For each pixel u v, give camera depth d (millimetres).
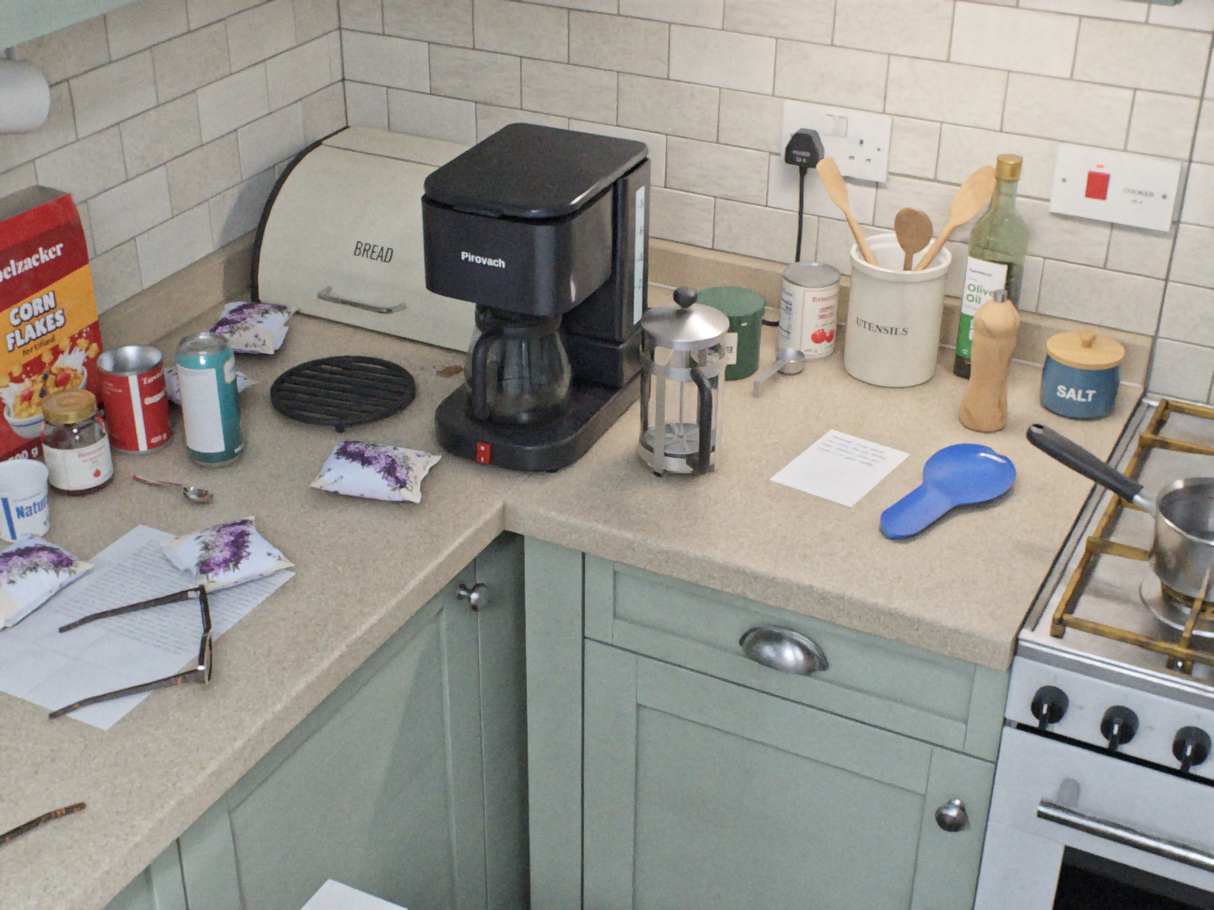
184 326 2333
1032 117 2110
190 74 2264
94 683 1644
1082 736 1751
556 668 2076
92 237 2175
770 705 1944
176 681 1602
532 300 1875
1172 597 1772
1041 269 2195
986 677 1788
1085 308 2190
